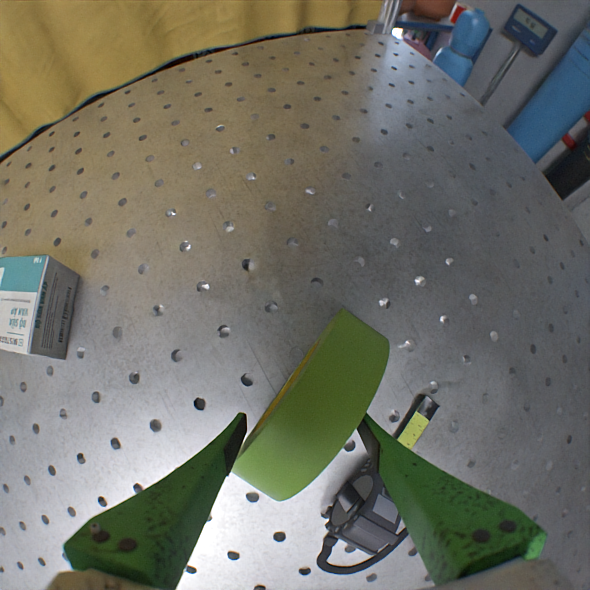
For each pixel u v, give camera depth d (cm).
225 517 21.5
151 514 5.6
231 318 27.0
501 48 88.3
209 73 38.2
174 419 23.9
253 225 29.9
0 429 21.1
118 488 21.3
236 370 25.6
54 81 28.5
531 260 31.3
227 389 25.1
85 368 24.5
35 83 26.2
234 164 32.2
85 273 27.4
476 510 5.1
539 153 91.3
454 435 24.6
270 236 29.6
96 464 21.8
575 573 17.7
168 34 34.3
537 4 57.5
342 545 21.1
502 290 29.6
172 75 38.0
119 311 26.4
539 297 29.7
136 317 26.4
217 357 25.9
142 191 30.6
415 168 33.8
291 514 21.9
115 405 23.8
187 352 25.8
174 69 38.6
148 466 22.3
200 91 36.5
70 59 28.0
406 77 41.0
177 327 26.4
